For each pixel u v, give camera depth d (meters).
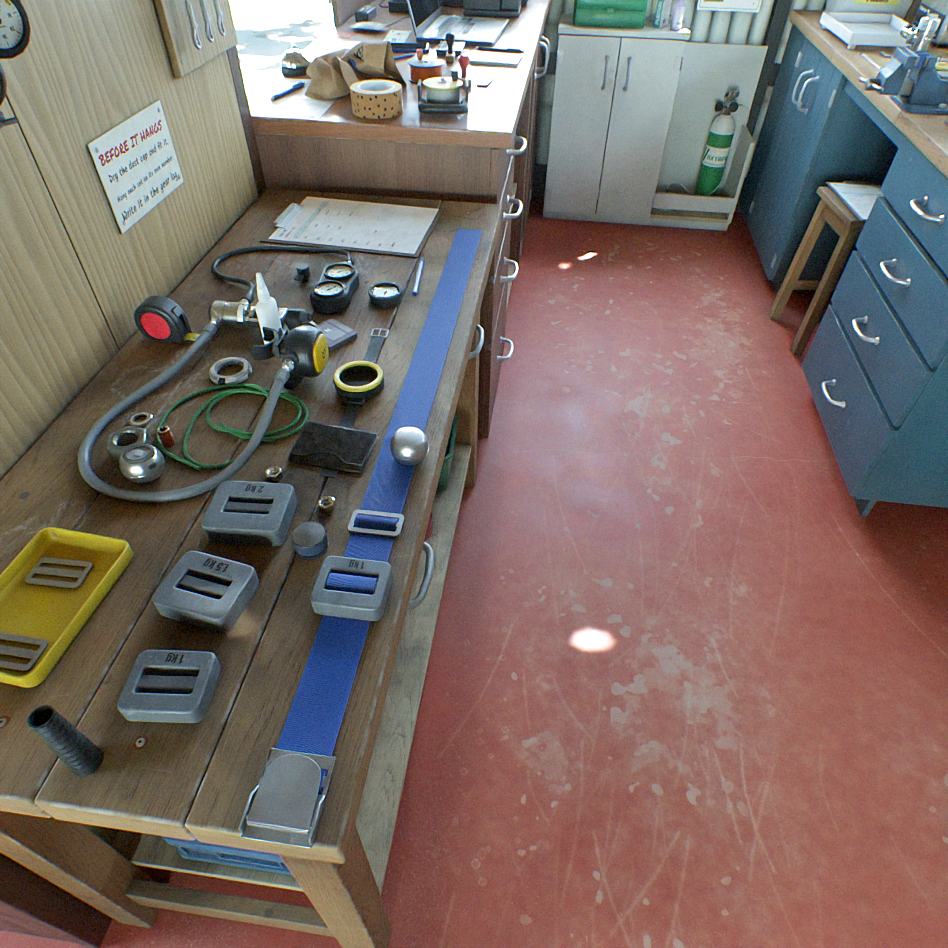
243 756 0.577
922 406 1.606
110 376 0.965
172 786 0.558
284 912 1.048
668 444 2.099
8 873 0.904
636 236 3.167
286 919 1.042
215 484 0.799
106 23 0.923
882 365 1.742
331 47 1.864
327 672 0.632
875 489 1.813
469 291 1.158
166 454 0.845
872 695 1.499
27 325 0.838
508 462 2.028
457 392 0.986
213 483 0.797
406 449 0.813
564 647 1.574
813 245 2.409
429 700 1.473
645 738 1.419
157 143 1.060
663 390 2.301
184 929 1.162
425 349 1.024
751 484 1.977
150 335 1.020
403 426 0.892
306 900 1.196
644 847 1.267
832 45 2.287
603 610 1.650
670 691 1.498
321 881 0.739
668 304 2.718
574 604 1.661
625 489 1.953
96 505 0.784
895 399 1.662
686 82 2.995
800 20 2.626
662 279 2.868
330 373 0.979
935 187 1.582
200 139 1.191
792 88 2.673
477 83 1.630
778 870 1.243
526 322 2.602
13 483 0.807
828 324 2.101
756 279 2.882
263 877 1.065
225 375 0.971
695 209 3.146
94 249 0.946
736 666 1.545
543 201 3.445
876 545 1.815
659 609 1.655
